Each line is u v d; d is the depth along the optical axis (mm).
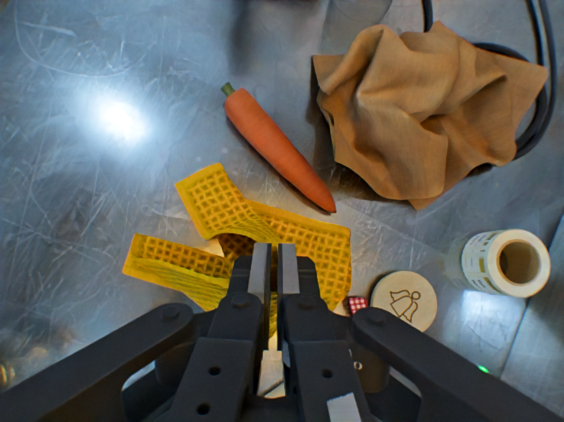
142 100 365
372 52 338
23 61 359
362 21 398
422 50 327
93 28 369
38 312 334
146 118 363
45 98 357
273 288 141
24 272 336
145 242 333
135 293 343
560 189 396
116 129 359
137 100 365
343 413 66
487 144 376
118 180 354
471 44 400
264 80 379
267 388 344
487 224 384
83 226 346
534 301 371
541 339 342
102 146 356
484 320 371
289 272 123
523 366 346
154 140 362
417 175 344
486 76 343
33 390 77
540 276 340
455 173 363
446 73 311
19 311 332
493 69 346
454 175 365
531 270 348
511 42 411
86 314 337
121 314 340
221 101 373
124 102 363
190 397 69
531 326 359
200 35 379
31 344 330
